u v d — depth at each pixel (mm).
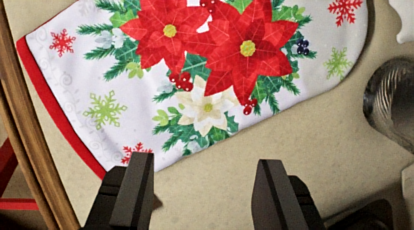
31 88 264
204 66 259
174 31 251
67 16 241
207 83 263
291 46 271
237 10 254
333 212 360
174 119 267
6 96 262
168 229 320
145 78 256
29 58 240
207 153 308
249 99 277
